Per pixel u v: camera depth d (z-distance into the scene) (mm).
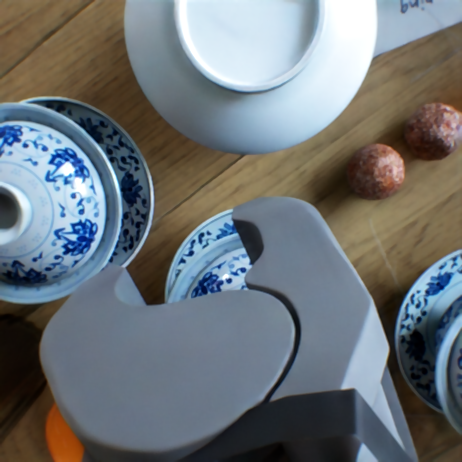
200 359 90
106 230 236
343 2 197
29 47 284
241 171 294
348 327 82
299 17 195
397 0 275
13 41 284
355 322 82
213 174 294
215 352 90
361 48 206
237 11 195
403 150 289
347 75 207
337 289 93
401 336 289
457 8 274
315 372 76
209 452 71
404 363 291
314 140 289
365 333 80
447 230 297
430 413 318
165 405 83
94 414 88
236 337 92
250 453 77
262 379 79
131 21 207
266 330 90
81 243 229
